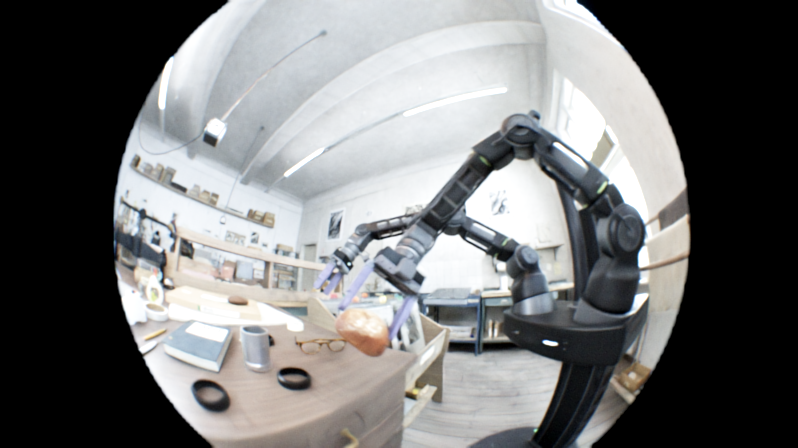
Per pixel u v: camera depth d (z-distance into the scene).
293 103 2.240
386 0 0.740
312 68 1.662
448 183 0.381
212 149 2.586
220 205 3.286
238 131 2.433
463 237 0.637
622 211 0.133
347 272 0.628
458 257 3.205
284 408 0.110
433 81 2.050
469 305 2.173
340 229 4.907
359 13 0.910
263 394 0.118
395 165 4.274
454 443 0.463
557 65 0.854
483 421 0.626
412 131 3.169
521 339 0.331
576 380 0.221
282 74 1.596
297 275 5.431
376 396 0.238
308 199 6.042
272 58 1.232
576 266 0.330
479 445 0.300
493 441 0.298
